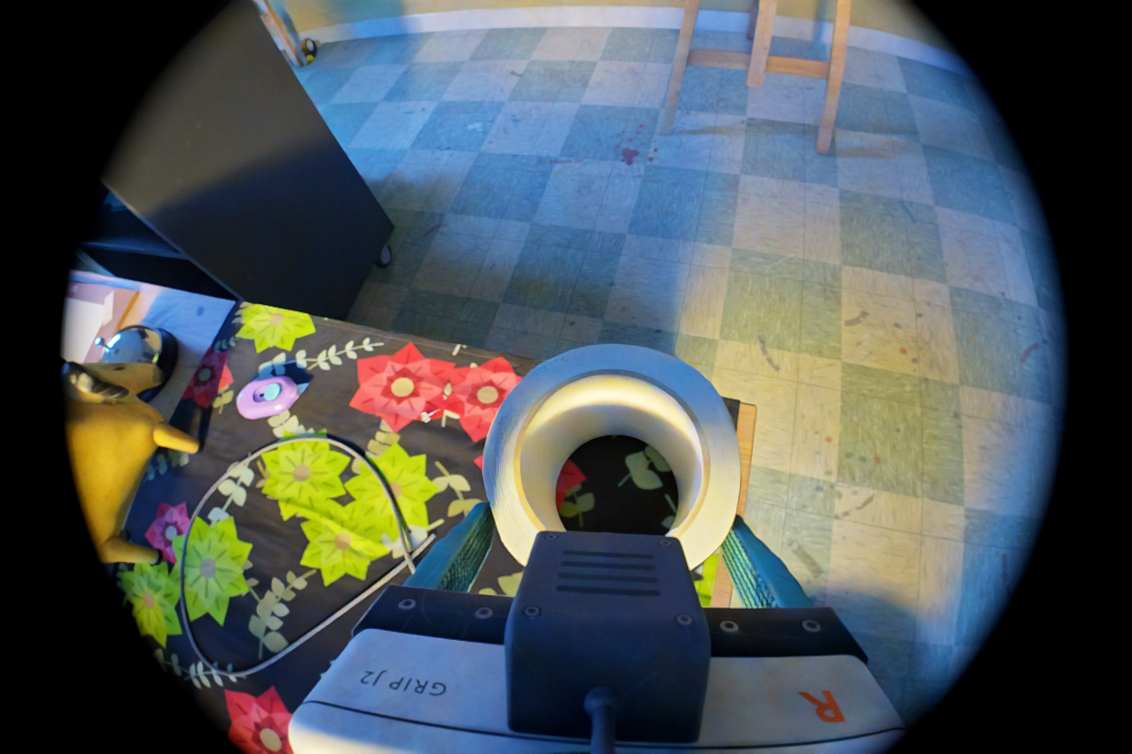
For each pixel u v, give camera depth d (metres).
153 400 0.360
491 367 0.324
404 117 1.726
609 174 1.415
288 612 0.266
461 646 0.086
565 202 1.388
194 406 0.348
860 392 1.004
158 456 0.332
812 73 1.185
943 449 0.917
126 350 0.337
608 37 1.788
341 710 0.067
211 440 0.331
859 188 1.262
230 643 0.260
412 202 1.489
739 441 0.277
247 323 0.378
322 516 0.292
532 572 0.079
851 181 1.278
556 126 1.558
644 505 0.268
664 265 1.233
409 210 1.474
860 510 0.895
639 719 0.063
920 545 0.843
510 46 1.859
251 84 0.761
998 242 1.119
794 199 1.274
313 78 2.030
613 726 0.058
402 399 0.322
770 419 1.009
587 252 1.290
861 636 0.792
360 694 0.071
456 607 0.100
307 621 0.263
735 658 0.082
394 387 0.328
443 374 0.327
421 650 0.084
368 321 1.293
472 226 1.399
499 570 0.263
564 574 0.078
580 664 0.063
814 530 0.894
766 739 0.062
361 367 0.340
